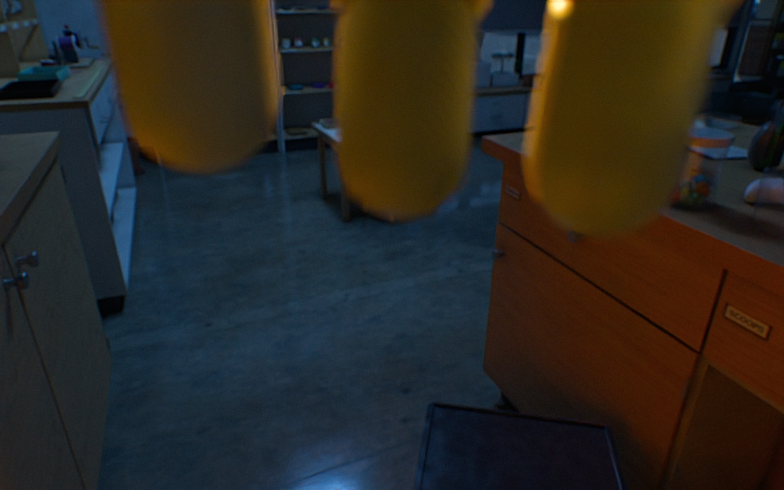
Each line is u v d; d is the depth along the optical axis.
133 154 3.854
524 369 1.484
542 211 1.301
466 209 3.359
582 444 1.049
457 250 2.811
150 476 1.465
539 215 1.315
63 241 1.346
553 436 1.068
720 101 4.018
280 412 1.699
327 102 4.815
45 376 1.031
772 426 1.183
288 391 1.790
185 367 1.898
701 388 0.973
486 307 2.294
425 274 2.563
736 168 1.192
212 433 1.612
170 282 2.461
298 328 2.133
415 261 2.688
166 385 1.809
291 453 1.545
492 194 3.624
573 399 1.297
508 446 1.043
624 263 1.075
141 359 1.937
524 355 1.473
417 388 1.812
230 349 1.999
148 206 3.347
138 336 2.068
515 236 1.425
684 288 0.949
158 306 2.270
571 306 1.251
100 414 1.437
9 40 2.291
